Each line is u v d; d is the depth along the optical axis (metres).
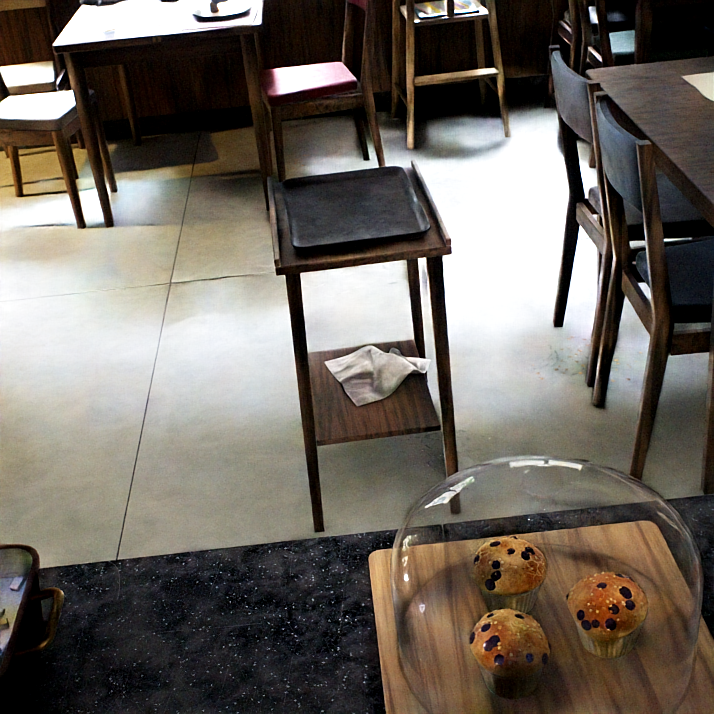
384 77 5.311
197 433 2.974
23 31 5.098
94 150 4.193
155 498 2.729
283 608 1.039
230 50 4.047
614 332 2.798
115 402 3.158
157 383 3.233
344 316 3.502
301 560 1.098
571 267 3.210
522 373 3.096
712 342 2.362
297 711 0.926
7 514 2.726
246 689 0.953
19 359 3.444
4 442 3.022
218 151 5.075
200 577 1.089
